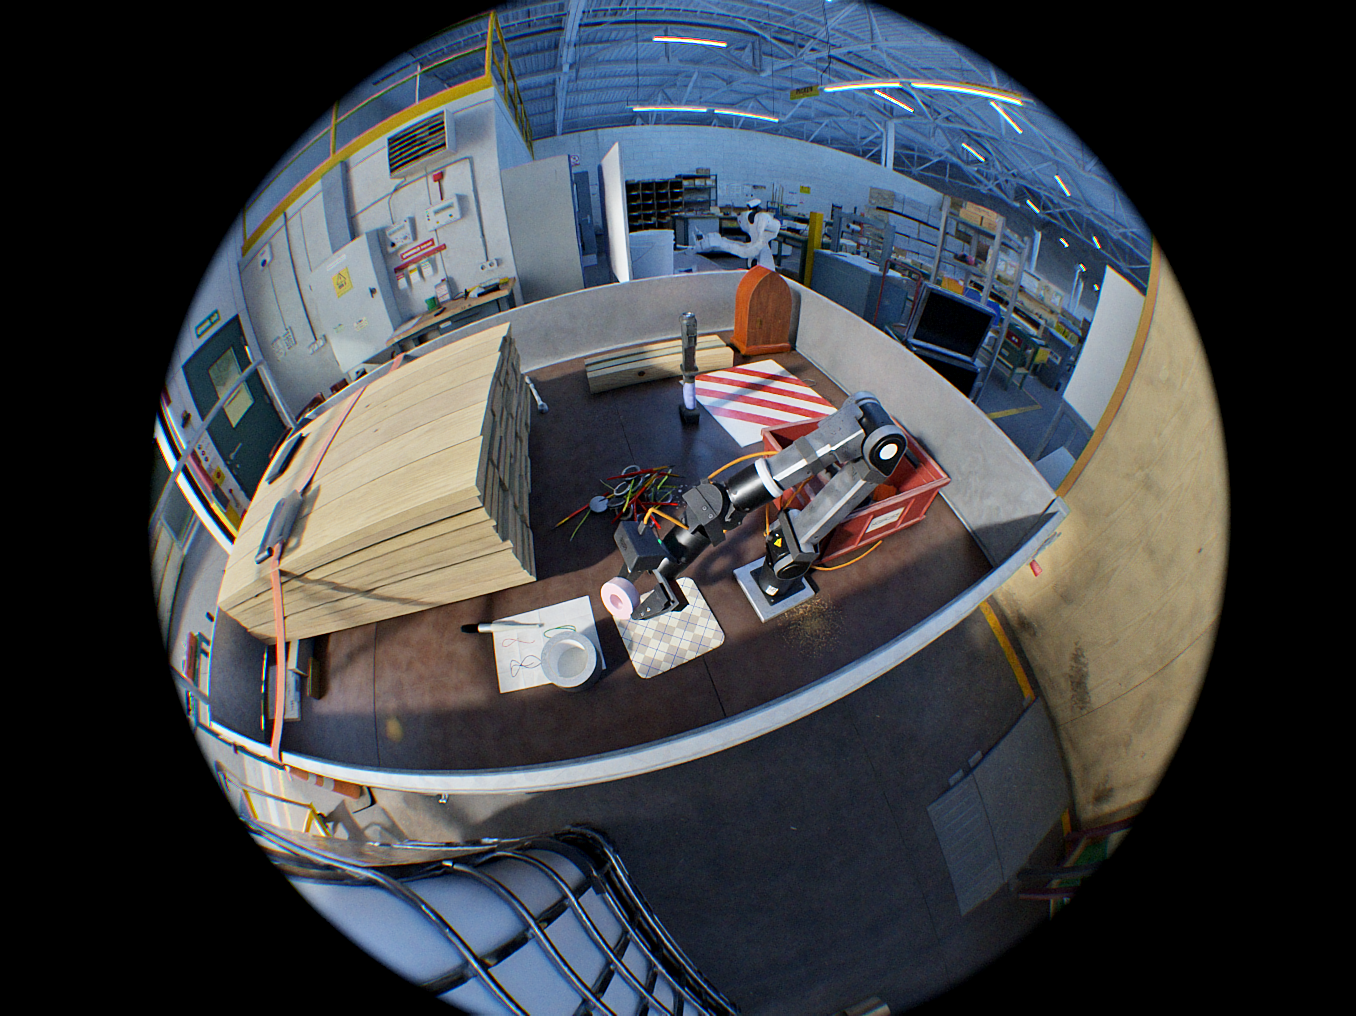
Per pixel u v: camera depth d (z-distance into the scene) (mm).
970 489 787
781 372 1301
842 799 901
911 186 6207
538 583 763
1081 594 775
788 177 6073
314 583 440
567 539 839
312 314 1234
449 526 500
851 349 1114
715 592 747
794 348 1455
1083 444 2291
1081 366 898
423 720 534
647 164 5247
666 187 5528
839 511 527
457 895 207
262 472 1252
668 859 798
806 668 634
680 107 3406
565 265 2096
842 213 2465
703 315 1508
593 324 1377
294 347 1283
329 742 417
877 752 998
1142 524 431
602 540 835
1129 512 501
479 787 262
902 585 732
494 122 944
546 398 1239
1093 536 707
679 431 1077
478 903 218
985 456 706
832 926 524
